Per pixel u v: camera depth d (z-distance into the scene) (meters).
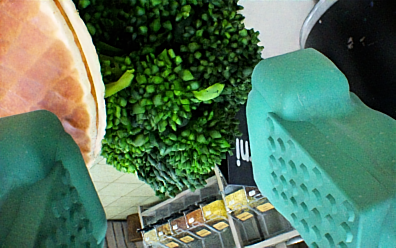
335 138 0.062
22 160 0.058
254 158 0.081
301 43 0.207
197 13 0.090
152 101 0.082
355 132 0.065
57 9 0.065
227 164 0.197
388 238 0.050
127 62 0.089
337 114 0.070
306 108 0.068
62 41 0.067
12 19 0.066
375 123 0.067
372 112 0.071
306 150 0.061
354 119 0.069
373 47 0.158
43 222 0.052
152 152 0.102
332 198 0.054
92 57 0.072
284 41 0.206
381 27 0.157
